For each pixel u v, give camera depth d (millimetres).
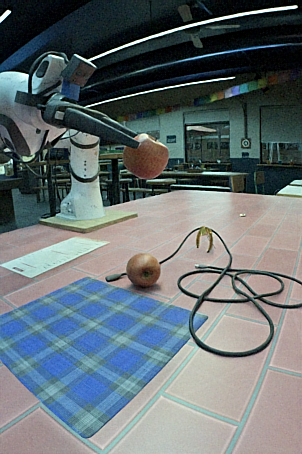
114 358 293
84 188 967
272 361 272
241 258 602
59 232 883
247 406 214
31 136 468
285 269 524
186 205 1328
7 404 211
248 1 2668
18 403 215
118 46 3258
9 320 362
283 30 2920
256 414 203
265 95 5694
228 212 1132
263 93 5708
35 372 261
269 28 3014
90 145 896
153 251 673
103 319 377
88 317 381
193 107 6853
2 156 761
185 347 313
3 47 3570
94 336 336
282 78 3876
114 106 8376
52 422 198
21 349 299
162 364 282
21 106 380
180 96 6980
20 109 385
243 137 6299
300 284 453
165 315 385
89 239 785
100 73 4982
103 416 210
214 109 6564
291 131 5628
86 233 860
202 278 509
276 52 4303
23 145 470
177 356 297
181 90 6914
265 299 403
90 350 307
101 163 8714
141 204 1397
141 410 219
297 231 805
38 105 340
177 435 189
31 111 378
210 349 299
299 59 4163
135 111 7954
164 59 4167
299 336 309
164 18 3299
